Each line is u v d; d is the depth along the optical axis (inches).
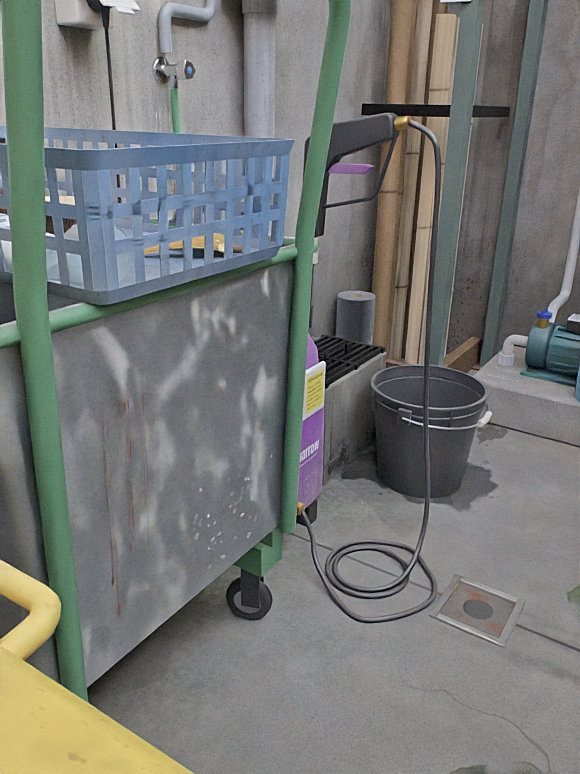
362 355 63.68
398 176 75.05
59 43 40.71
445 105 66.73
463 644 42.63
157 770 7.58
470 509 57.04
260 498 37.77
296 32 60.33
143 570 30.23
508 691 39.24
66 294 23.60
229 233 27.33
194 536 33.04
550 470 63.48
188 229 25.17
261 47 52.40
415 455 56.51
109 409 25.56
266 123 54.70
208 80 52.26
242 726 36.70
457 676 40.21
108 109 44.88
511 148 77.47
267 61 52.95
